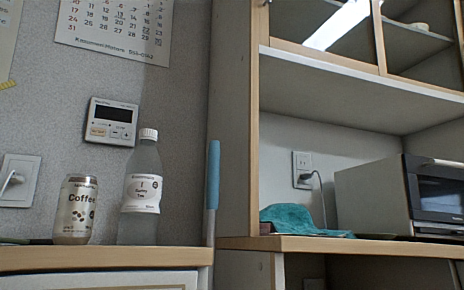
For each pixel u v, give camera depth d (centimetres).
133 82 94.1
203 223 89.2
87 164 83.8
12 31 85.4
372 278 83.9
